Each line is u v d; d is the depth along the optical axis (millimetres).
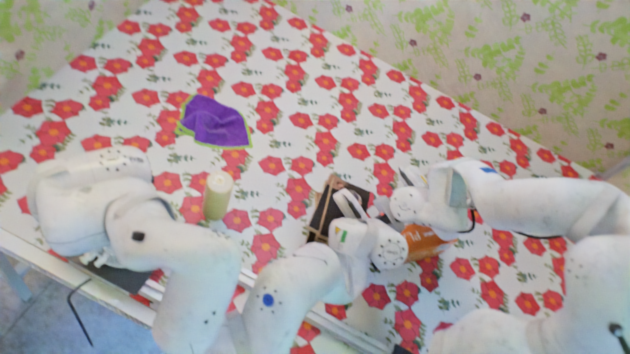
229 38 1456
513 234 1343
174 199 1103
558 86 1420
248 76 1390
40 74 1154
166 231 545
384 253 844
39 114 1127
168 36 1387
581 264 548
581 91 1403
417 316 1115
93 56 1268
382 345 1019
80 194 629
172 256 528
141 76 1277
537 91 1459
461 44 1446
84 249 633
